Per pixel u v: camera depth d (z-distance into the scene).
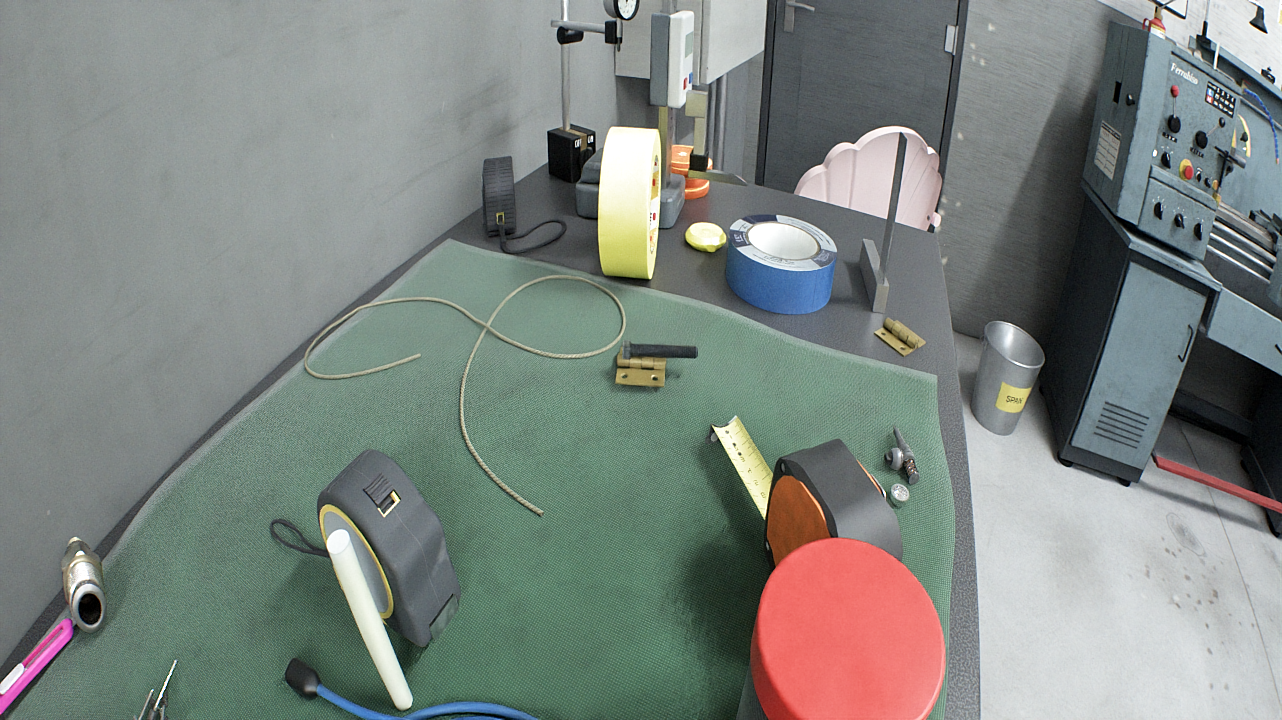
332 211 0.555
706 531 0.350
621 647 0.287
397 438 0.397
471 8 0.702
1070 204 1.956
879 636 0.183
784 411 0.438
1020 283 2.195
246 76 0.406
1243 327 1.173
